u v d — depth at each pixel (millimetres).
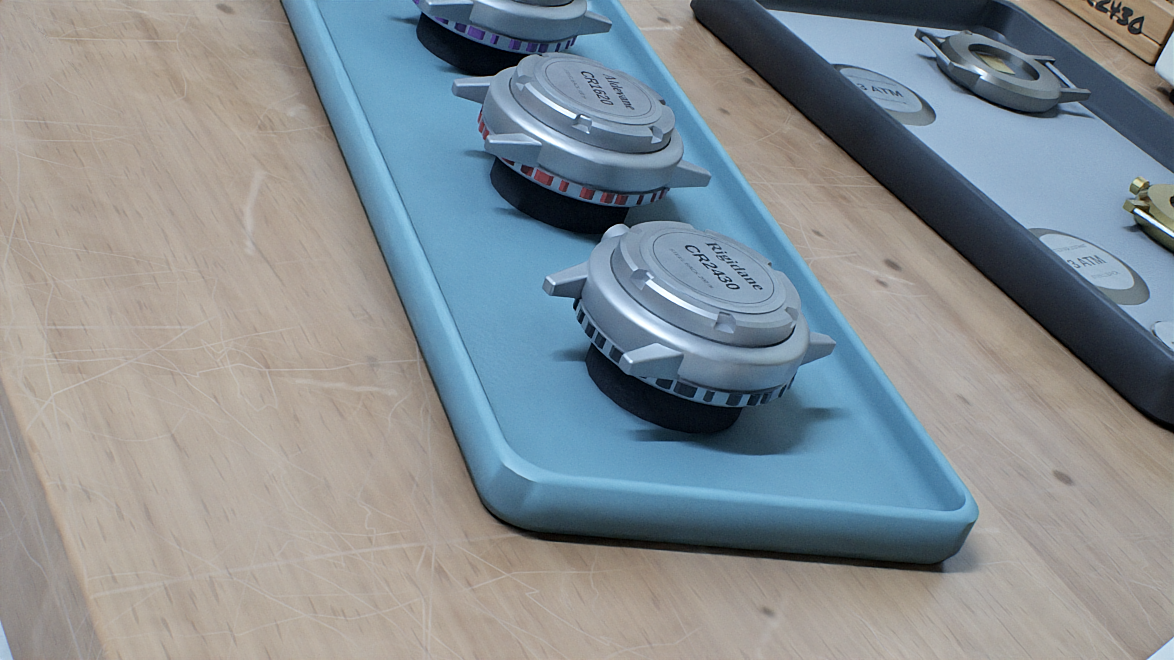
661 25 530
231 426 304
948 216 465
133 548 272
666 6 545
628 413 341
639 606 301
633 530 311
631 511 308
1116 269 475
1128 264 484
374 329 343
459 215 383
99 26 409
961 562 345
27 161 352
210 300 333
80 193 349
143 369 309
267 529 285
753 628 306
